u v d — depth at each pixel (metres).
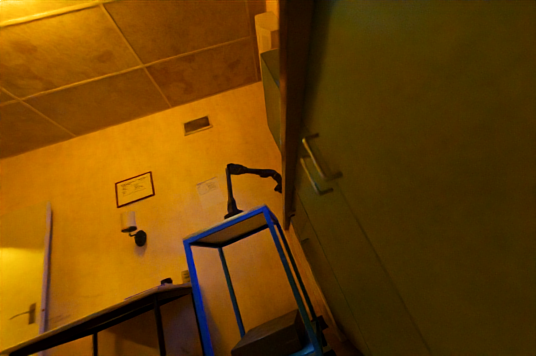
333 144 0.445
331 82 0.365
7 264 1.981
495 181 0.175
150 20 1.970
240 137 2.650
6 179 2.492
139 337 1.827
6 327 1.775
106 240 2.172
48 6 1.658
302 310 0.929
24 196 2.397
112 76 2.260
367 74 0.274
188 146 2.615
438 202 0.239
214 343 1.796
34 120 2.350
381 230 0.381
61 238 2.193
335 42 0.315
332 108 0.394
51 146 2.668
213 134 2.679
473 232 0.211
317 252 1.061
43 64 1.956
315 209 0.789
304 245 1.429
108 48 2.035
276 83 1.655
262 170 1.647
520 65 0.137
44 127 2.458
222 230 1.234
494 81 0.153
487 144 0.171
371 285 0.522
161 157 2.561
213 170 2.470
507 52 0.141
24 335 1.749
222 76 2.746
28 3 1.607
